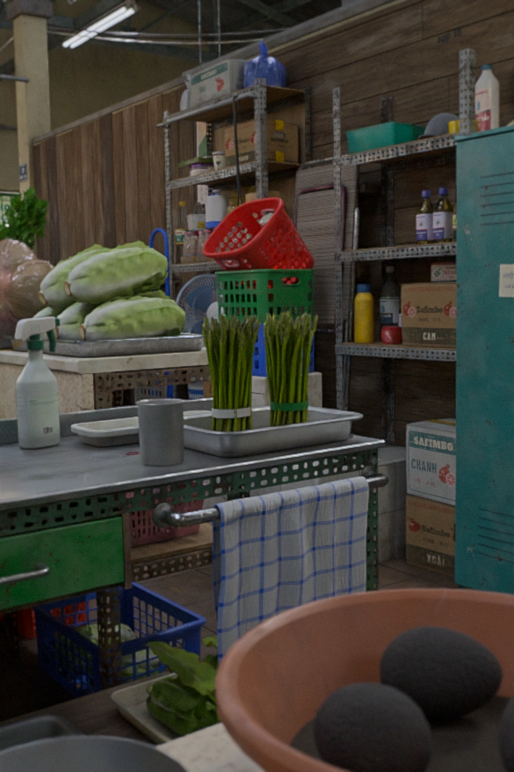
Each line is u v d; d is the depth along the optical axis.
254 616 1.453
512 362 2.698
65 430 1.818
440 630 0.456
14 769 0.378
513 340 2.688
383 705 0.376
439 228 3.171
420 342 3.253
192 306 3.918
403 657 0.446
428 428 3.274
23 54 6.684
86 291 2.042
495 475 2.786
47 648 2.520
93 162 5.936
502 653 0.493
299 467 1.588
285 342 1.675
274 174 4.322
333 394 4.102
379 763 0.364
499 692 0.486
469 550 2.897
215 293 4.105
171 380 2.039
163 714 1.706
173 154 5.092
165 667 2.269
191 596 3.090
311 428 1.634
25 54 6.685
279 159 4.051
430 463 3.279
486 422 2.799
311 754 0.427
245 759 0.461
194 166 4.463
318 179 3.847
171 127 5.087
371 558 1.713
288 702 0.454
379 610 0.510
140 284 2.111
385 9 3.636
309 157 4.082
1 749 1.650
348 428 1.695
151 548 2.101
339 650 0.493
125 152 5.560
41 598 1.300
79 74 9.938
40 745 0.385
